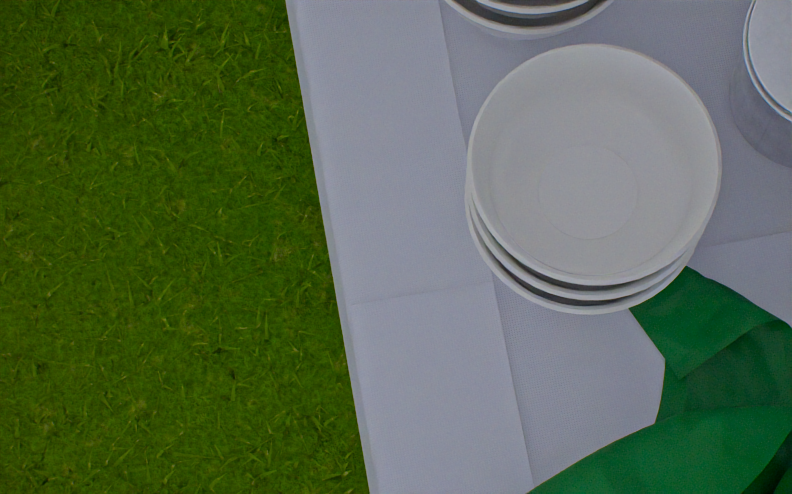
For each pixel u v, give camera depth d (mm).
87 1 1896
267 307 1813
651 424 1009
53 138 1856
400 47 1065
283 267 1824
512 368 1016
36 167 1848
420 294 1026
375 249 1033
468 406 1010
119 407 1785
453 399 1011
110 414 1783
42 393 1787
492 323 1023
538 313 1024
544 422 1008
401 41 1066
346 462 1773
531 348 1019
